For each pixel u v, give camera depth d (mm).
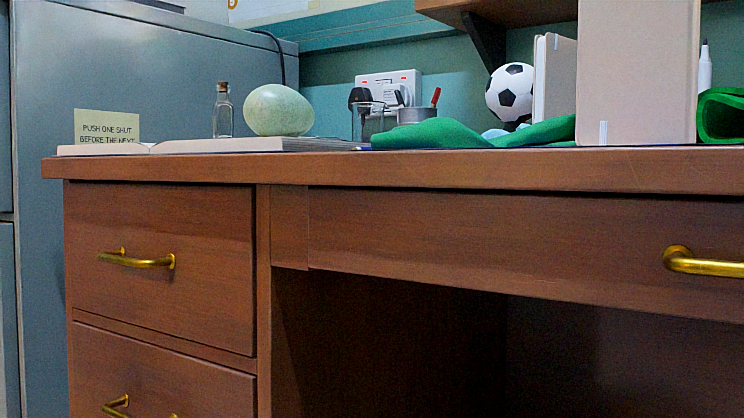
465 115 1125
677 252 355
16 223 847
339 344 672
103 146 727
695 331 870
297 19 1314
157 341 697
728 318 349
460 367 912
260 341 593
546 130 502
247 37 1170
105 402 766
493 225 435
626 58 420
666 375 896
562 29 1009
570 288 404
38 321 872
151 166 650
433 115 1056
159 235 677
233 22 1441
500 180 411
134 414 727
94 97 926
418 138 488
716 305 353
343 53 1288
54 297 889
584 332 966
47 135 870
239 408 611
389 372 756
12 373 861
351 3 1229
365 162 478
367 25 1191
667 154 348
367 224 503
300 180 521
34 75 851
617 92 422
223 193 609
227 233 608
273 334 587
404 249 482
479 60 1102
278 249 572
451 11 957
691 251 359
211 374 634
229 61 1137
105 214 743
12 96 836
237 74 1155
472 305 935
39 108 859
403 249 483
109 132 948
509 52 1067
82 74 908
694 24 411
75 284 796
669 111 417
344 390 683
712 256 353
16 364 865
